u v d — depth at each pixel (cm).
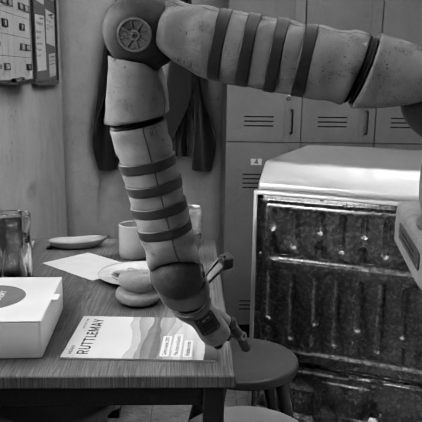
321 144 276.9
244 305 292.6
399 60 79.2
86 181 317.4
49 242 188.0
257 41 80.4
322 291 208.8
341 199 199.5
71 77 305.7
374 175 198.8
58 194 299.3
